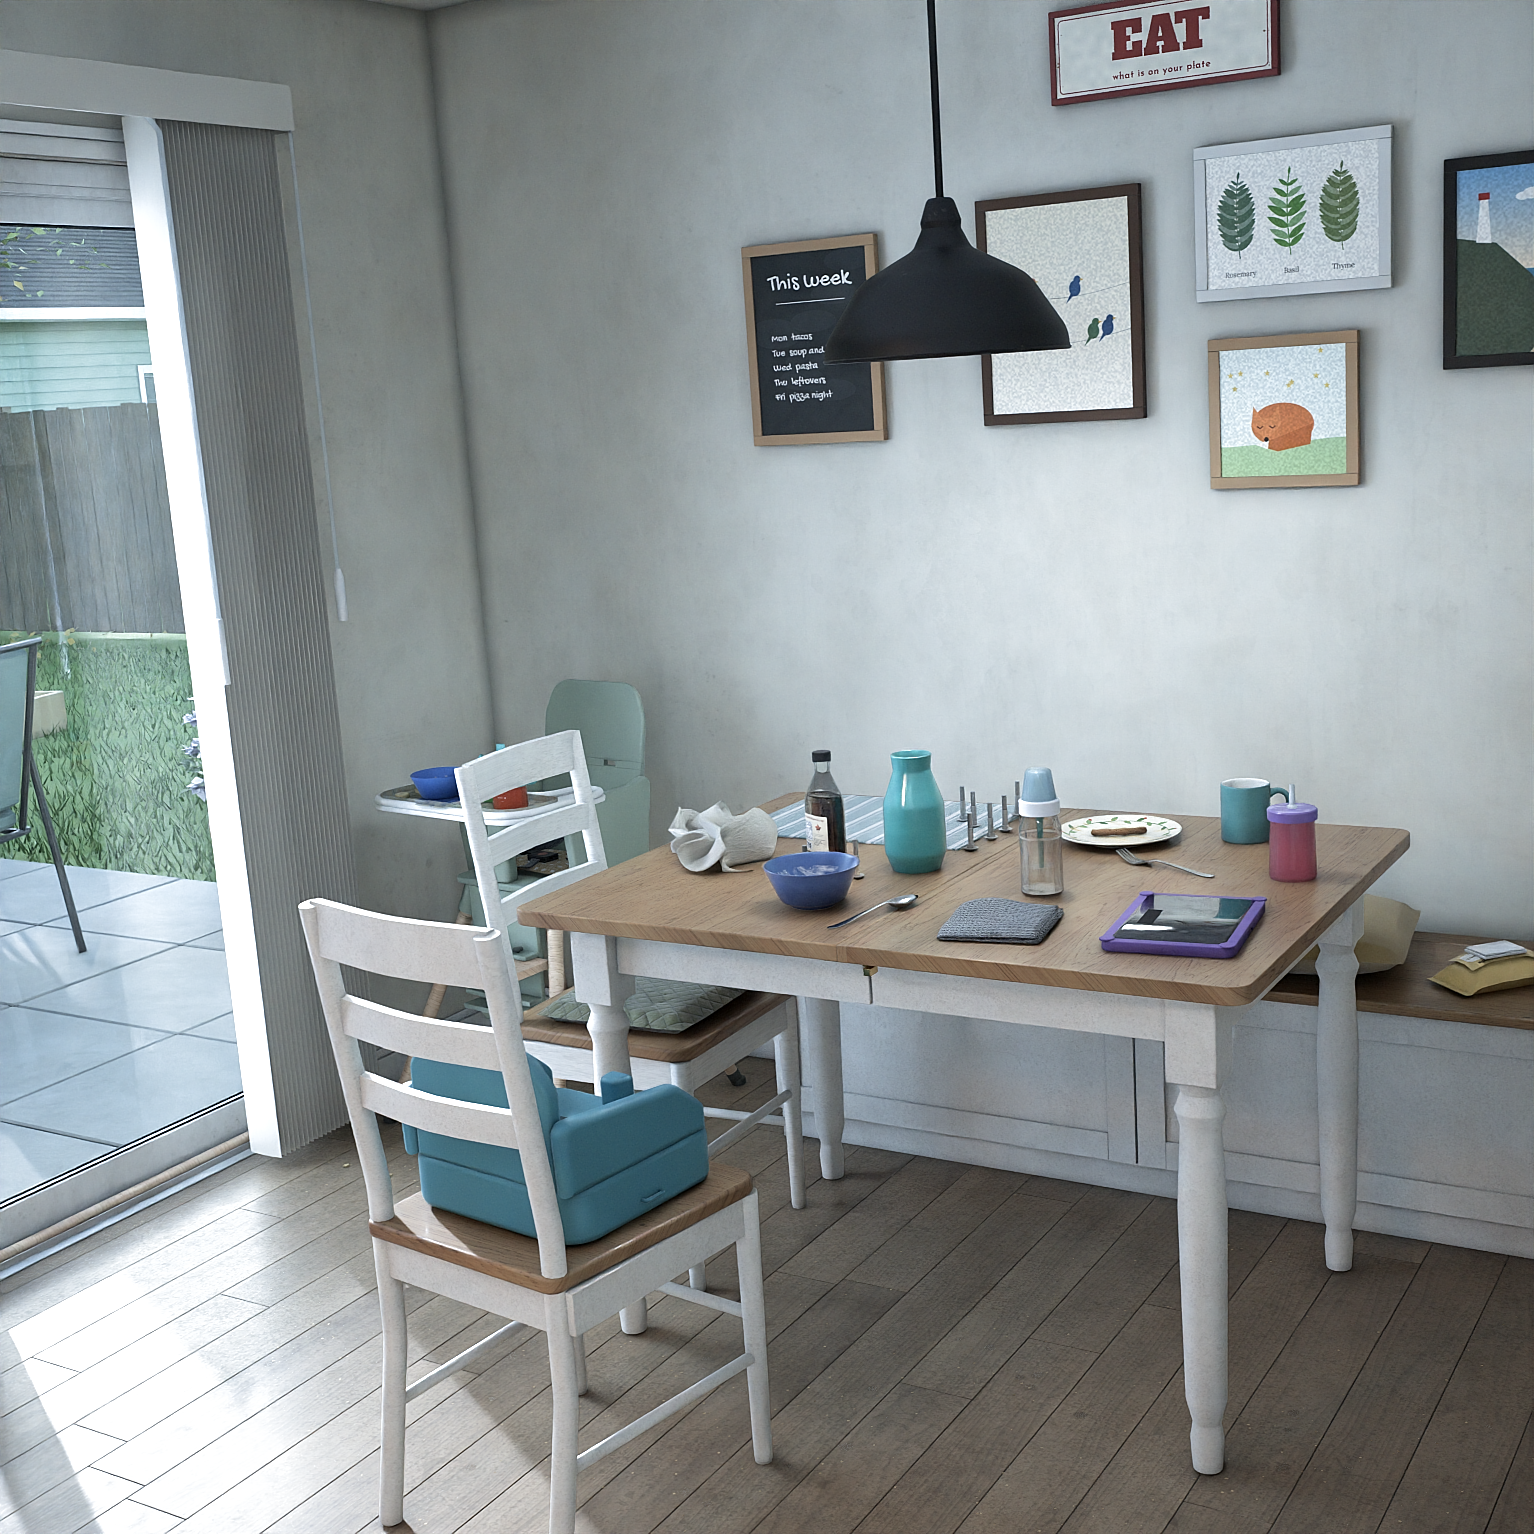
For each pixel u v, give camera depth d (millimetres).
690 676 4465
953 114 3859
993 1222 3612
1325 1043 3243
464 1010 4751
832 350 2946
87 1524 2819
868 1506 2735
